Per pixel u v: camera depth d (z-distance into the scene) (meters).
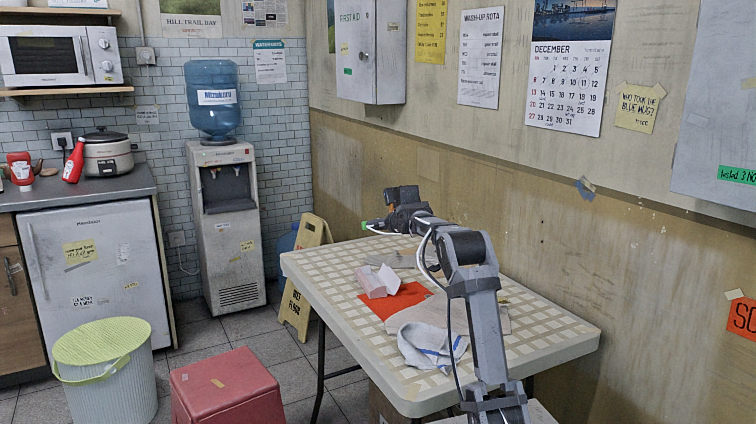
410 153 2.081
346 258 1.773
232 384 1.583
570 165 1.351
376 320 1.367
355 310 1.420
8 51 2.045
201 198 2.597
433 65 1.845
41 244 2.101
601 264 1.308
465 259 0.869
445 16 1.737
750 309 1.001
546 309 1.424
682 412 1.165
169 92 2.690
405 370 1.155
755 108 0.841
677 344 1.152
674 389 1.175
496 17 1.513
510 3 1.459
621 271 1.257
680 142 0.961
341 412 2.088
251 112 2.919
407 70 2.009
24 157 2.132
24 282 2.118
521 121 1.489
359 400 2.159
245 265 2.804
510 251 1.617
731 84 0.868
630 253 1.226
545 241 1.473
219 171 2.695
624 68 1.169
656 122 1.119
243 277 2.818
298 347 2.543
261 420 1.584
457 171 1.809
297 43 2.936
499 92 1.555
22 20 2.322
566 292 1.429
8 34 2.030
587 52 1.246
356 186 2.612
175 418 1.659
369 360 1.193
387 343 1.261
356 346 1.252
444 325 1.322
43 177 2.406
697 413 1.133
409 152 2.087
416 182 2.072
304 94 3.037
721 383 1.075
